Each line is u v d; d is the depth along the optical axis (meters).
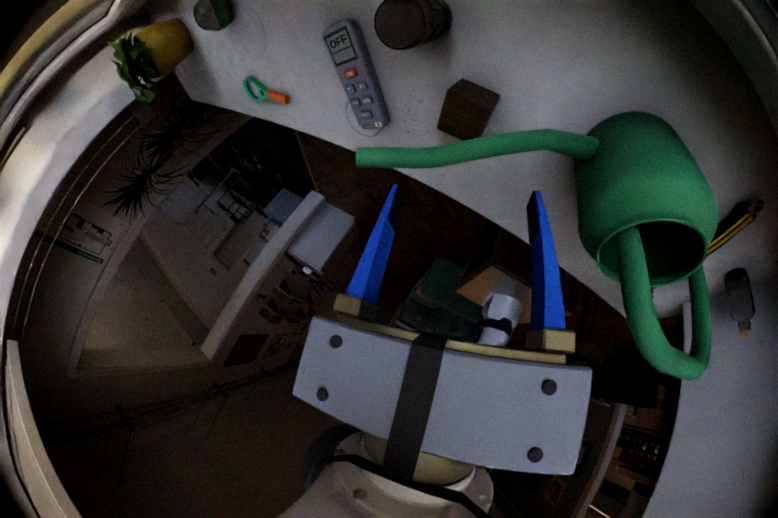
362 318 0.119
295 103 0.309
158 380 1.037
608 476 2.253
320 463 0.069
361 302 0.114
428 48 0.156
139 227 0.677
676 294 0.185
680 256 0.091
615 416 1.643
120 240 0.586
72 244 0.316
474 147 0.105
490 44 0.127
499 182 0.269
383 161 0.100
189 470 0.913
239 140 2.288
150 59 0.157
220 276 4.450
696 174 0.051
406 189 1.663
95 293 0.476
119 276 2.174
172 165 0.740
